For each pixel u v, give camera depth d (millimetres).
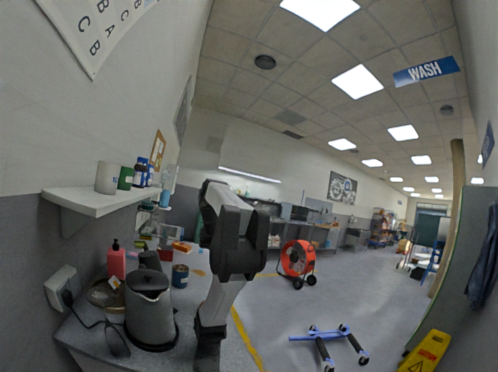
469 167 1588
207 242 515
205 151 3698
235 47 1671
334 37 1159
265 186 4261
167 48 717
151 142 1170
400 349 580
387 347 721
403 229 7067
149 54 548
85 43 139
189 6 585
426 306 1120
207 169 3731
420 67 640
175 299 539
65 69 130
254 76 2250
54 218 226
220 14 1125
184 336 359
